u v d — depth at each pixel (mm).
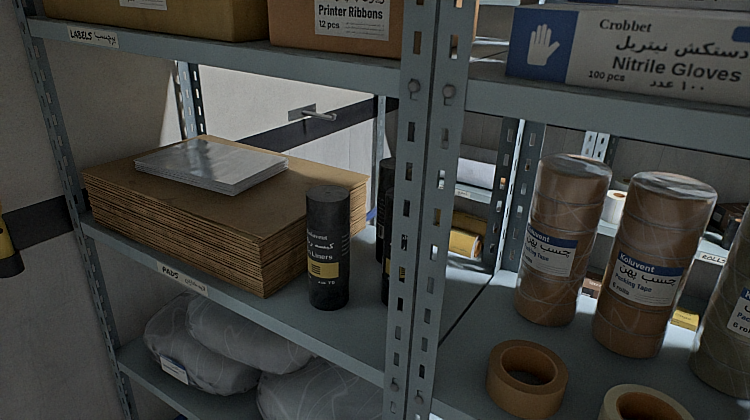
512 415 678
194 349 1211
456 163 548
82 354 1335
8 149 1058
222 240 909
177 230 981
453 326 860
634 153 2099
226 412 1204
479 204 2604
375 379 764
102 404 1432
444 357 779
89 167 1218
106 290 1318
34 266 1167
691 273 2142
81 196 1194
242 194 1006
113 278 1355
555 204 765
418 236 617
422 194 591
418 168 579
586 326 860
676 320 1888
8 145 1056
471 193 2133
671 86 434
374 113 2289
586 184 735
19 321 1171
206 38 729
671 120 420
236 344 1092
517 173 934
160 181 1056
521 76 505
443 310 890
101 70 1181
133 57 1240
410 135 2667
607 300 790
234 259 910
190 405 1220
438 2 497
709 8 555
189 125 1406
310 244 832
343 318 861
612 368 767
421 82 537
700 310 2056
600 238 2310
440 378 738
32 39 1020
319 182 1077
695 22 409
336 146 2099
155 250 1053
